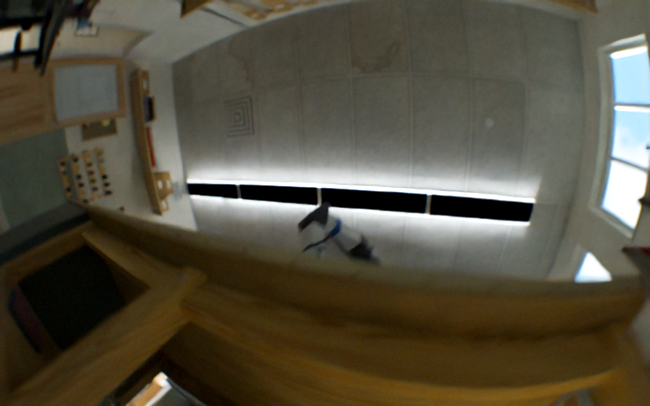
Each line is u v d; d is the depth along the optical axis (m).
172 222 3.458
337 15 1.948
